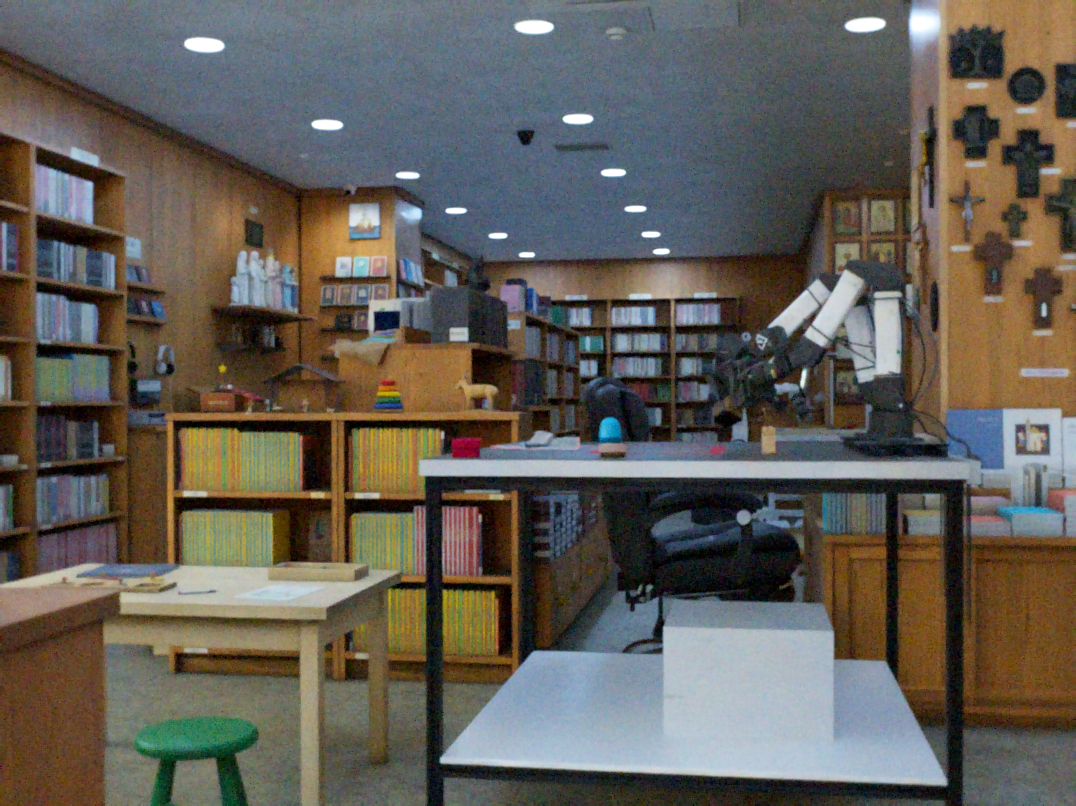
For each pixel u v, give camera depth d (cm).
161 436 683.0
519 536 428.2
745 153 874.0
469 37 593.2
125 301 671.4
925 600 375.2
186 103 720.7
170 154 791.2
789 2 541.8
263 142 830.8
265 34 586.3
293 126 783.1
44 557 597.5
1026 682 372.5
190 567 349.7
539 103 725.7
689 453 287.1
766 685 276.1
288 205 994.6
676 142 836.4
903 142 836.9
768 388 299.2
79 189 629.9
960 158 444.1
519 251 1441.4
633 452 294.7
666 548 421.7
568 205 1104.5
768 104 729.3
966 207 441.6
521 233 1287.3
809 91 698.5
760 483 252.0
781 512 863.9
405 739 360.0
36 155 610.0
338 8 548.2
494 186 1005.6
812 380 1269.9
